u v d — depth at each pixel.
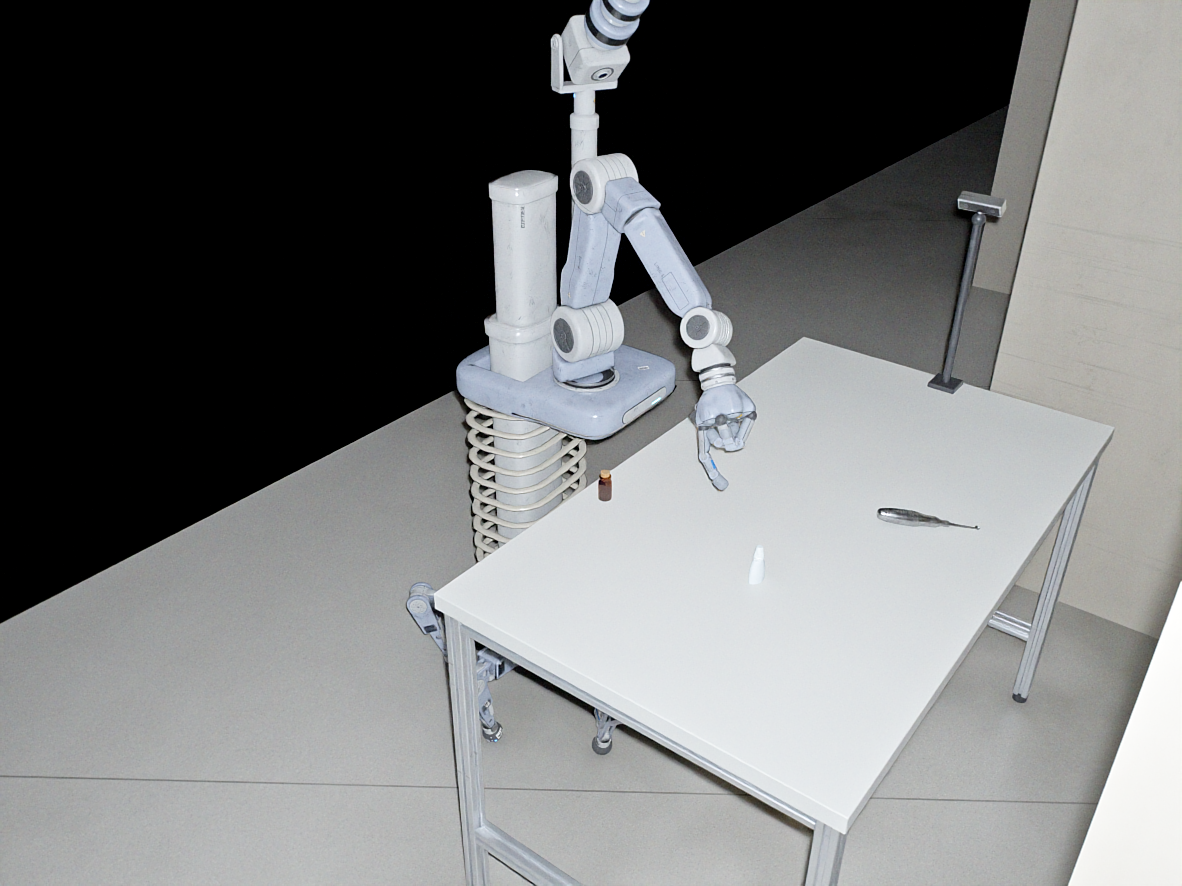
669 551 1.770
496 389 2.127
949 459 2.043
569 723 2.454
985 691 2.562
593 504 1.891
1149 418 2.525
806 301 4.691
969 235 5.495
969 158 6.813
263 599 2.834
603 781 2.305
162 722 2.441
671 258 1.772
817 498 1.917
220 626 2.737
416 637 2.708
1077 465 2.029
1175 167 2.277
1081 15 2.270
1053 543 2.810
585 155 2.079
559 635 1.582
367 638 2.703
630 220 1.807
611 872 2.103
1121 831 0.622
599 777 2.314
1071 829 2.208
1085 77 2.314
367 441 3.572
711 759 1.409
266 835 2.171
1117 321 2.480
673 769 2.337
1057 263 2.511
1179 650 0.554
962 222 5.679
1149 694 0.575
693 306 1.752
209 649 2.660
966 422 2.173
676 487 1.944
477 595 1.662
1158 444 2.537
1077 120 2.358
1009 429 2.149
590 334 2.028
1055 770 2.347
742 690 1.485
